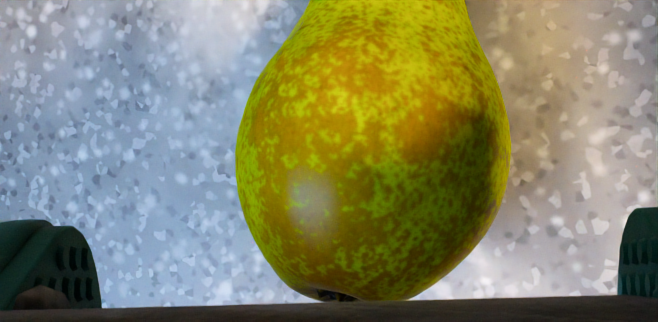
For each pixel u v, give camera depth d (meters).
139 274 0.286
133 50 0.279
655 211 0.118
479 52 0.212
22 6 0.293
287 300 0.267
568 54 0.230
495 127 0.204
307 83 0.197
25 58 0.295
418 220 0.196
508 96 0.237
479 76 0.205
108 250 0.290
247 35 0.263
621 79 0.225
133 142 0.282
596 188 0.230
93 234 0.292
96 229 0.291
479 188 0.201
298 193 0.195
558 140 0.233
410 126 0.192
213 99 0.270
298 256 0.201
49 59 0.291
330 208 0.193
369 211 0.193
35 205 0.299
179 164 0.277
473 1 0.237
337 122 0.192
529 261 0.239
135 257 0.286
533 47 0.233
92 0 0.282
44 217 0.298
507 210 0.240
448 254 0.203
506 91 0.237
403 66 0.197
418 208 0.195
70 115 0.290
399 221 0.195
